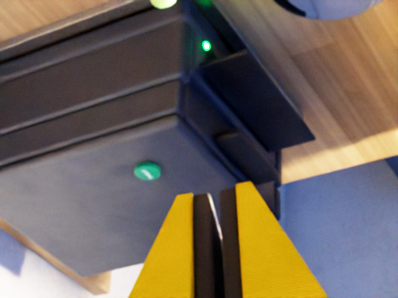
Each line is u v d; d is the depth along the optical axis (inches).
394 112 33.10
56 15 29.71
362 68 31.21
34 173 28.01
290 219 59.97
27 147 28.24
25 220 30.33
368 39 30.02
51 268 36.95
